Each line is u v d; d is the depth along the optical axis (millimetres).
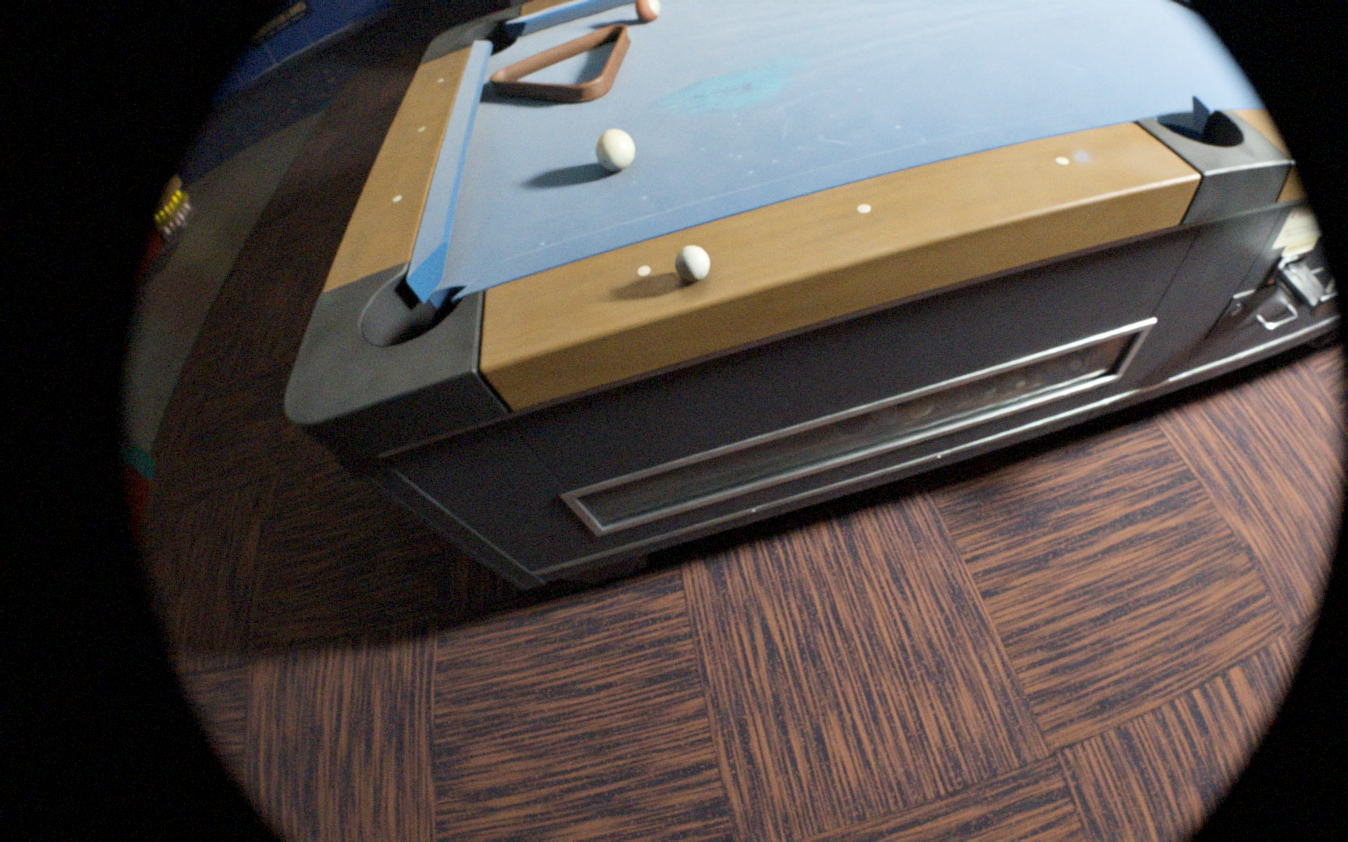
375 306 629
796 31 983
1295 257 726
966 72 802
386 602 1281
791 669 1066
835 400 745
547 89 954
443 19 4487
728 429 739
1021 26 887
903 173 596
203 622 1319
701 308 528
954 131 707
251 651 1251
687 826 935
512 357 525
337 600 1303
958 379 773
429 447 621
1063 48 821
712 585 1188
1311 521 1017
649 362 570
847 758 961
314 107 3777
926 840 864
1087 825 824
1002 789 887
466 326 560
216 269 2520
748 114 812
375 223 735
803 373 680
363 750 1081
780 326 574
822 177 614
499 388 547
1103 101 711
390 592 1295
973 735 946
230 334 2112
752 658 1090
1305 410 1166
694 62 963
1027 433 981
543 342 529
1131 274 676
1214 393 1244
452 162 801
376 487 649
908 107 759
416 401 532
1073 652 993
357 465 609
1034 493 1188
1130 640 982
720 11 1114
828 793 933
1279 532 1026
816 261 534
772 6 1087
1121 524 1113
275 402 1787
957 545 1152
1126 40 825
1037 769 894
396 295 653
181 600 1372
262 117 4108
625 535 917
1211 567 1023
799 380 689
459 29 1267
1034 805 862
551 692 1108
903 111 754
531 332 541
